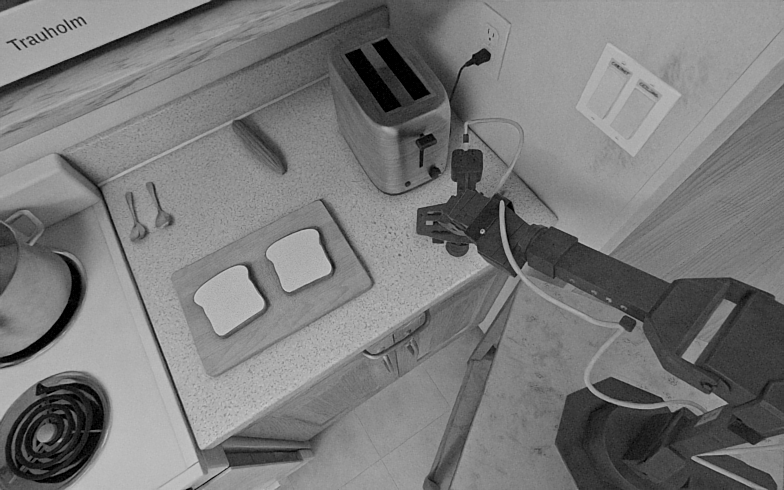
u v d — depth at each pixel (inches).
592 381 28.65
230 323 27.94
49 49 13.06
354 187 33.88
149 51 14.46
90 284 31.19
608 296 15.94
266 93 37.54
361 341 28.19
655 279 15.54
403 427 58.61
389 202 33.07
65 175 31.02
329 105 38.08
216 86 34.36
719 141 22.08
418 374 61.74
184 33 14.80
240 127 35.53
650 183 23.08
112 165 34.57
